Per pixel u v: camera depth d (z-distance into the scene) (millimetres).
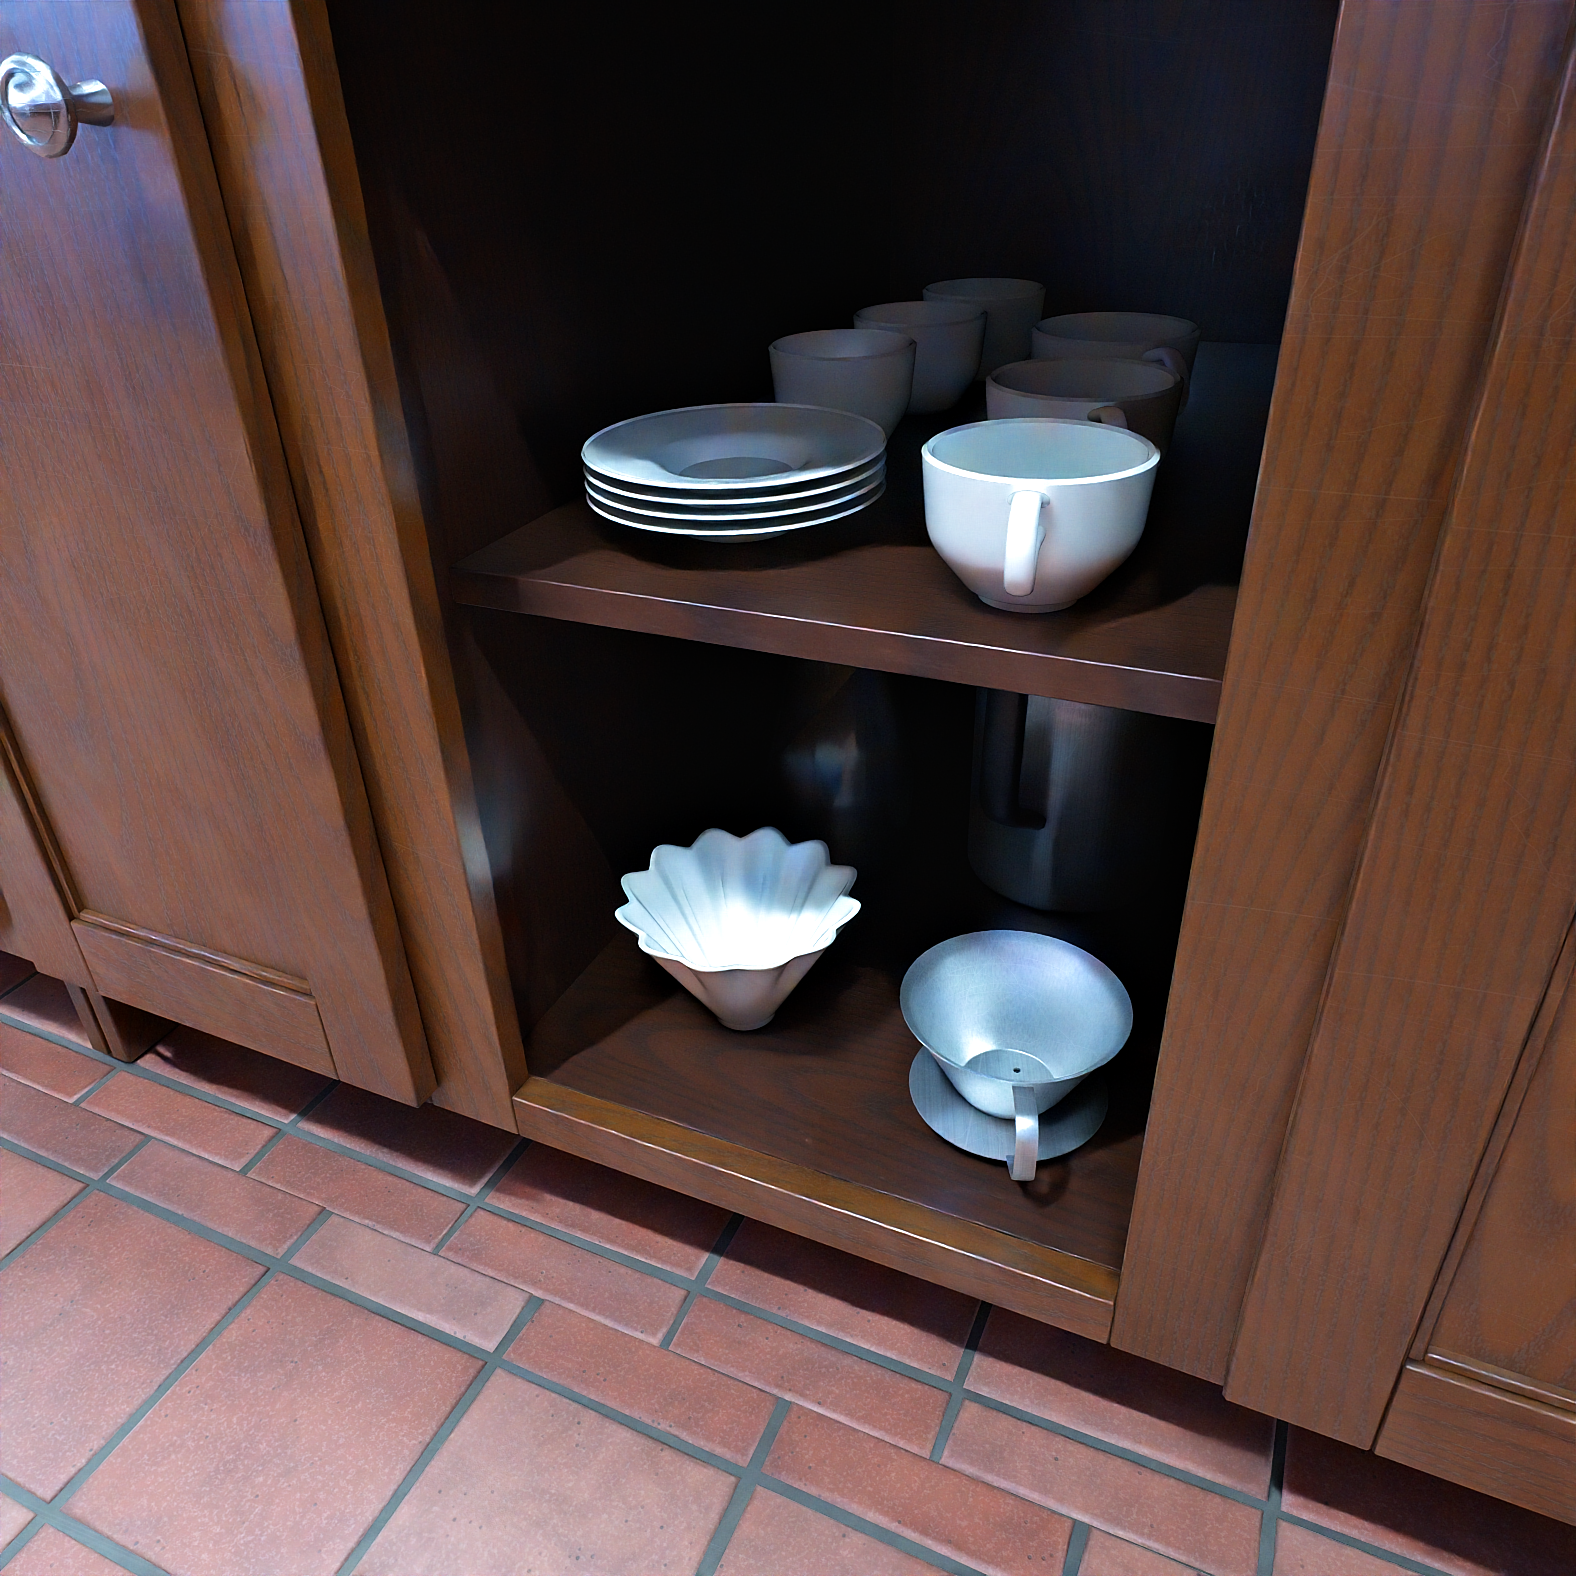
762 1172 611
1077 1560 573
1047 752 726
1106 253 927
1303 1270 457
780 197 798
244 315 469
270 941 668
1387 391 324
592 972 751
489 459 577
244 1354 680
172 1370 674
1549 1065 385
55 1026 924
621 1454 622
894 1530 586
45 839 708
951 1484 603
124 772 648
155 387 488
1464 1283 440
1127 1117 634
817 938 684
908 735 999
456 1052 663
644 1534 588
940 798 912
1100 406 539
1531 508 305
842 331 719
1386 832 362
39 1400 660
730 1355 668
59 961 767
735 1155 621
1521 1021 373
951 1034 652
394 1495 611
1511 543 311
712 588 526
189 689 589
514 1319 693
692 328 726
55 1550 593
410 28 482
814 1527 589
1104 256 928
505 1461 621
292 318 467
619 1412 644
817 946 630
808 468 548
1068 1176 602
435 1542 588
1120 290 935
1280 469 344
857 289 945
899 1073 667
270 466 494
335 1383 662
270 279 463
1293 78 826
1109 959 744
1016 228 945
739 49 715
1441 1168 410
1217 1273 504
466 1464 621
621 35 608
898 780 937
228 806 623
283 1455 629
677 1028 705
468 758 571
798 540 574
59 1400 659
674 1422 636
